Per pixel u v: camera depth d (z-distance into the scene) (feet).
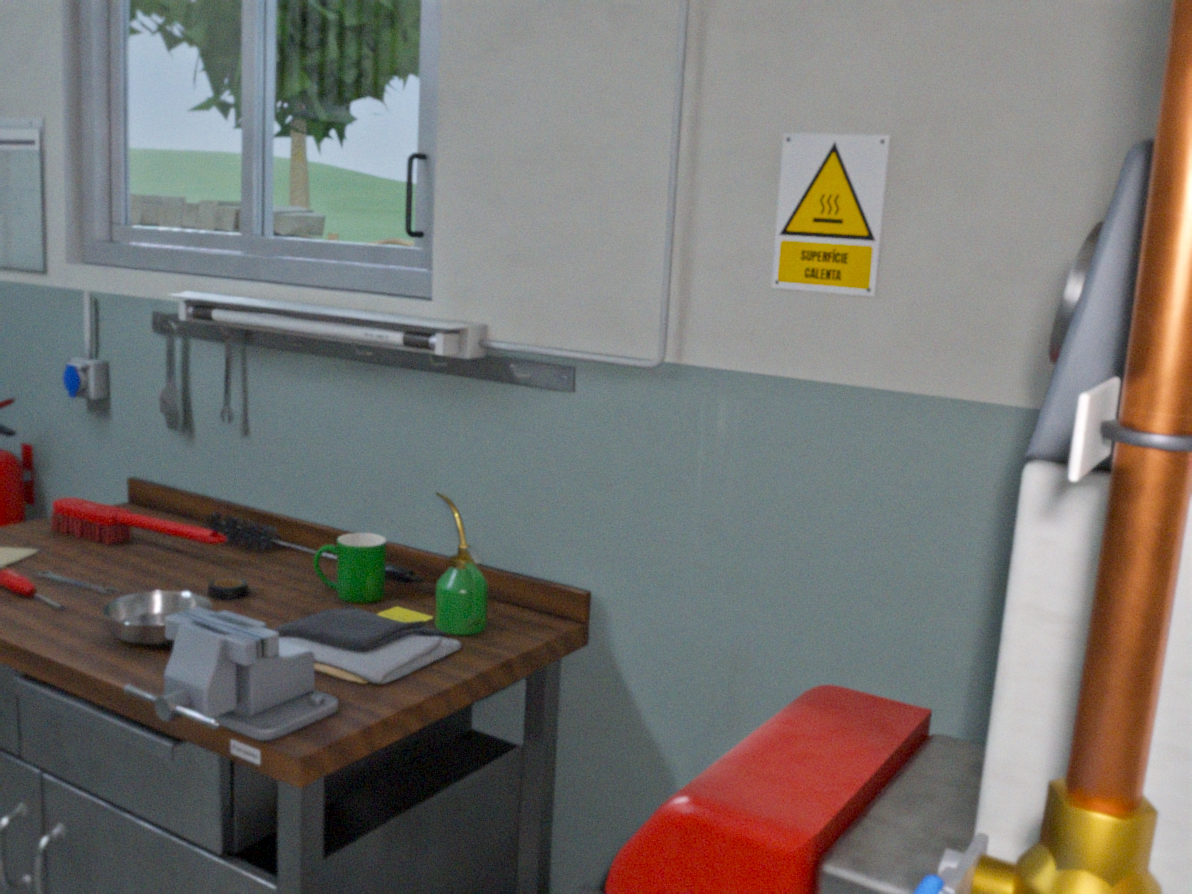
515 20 5.934
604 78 5.711
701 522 5.755
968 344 4.965
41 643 5.379
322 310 6.563
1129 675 1.095
